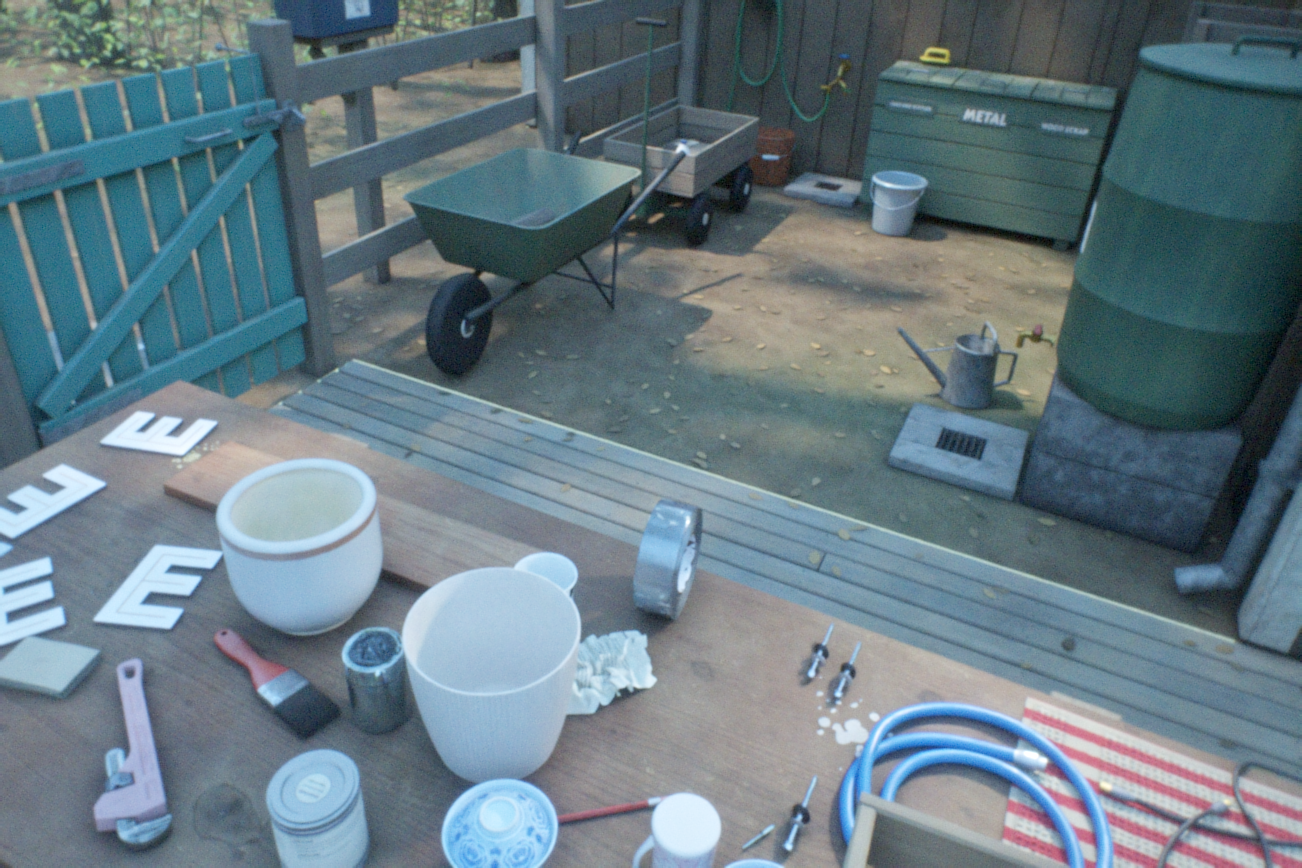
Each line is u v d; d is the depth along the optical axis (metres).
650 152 4.478
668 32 5.803
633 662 1.180
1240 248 2.280
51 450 1.527
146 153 2.538
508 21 4.046
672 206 4.733
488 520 1.423
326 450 1.564
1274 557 2.310
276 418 1.643
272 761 1.035
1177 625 2.468
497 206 3.833
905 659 1.214
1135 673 2.313
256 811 0.981
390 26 3.728
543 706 0.960
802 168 5.786
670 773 1.046
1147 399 2.530
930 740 1.086
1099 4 4.725
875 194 4.941
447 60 3.742
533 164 3.969
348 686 1.053
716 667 1.186
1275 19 3.853
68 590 1.250
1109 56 4.801
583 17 4.597
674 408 3.308
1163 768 1.080
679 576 1.272
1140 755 1.094
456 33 3.750
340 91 3.261
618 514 2.770
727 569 2.580
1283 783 1.074
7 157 2.247
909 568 2.619
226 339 2.953
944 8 5.051
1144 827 1.012
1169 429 2.607
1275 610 2.334
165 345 2.793
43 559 1.291
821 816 1.008
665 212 4.737
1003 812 1.023
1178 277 2.364
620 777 1.038
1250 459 2.868
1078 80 4.910
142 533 1.358
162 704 1.095
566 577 1.216
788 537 2.717
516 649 1.121
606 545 1.384
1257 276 2.307
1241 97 2.160
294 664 1.157
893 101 4.921
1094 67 4.852
